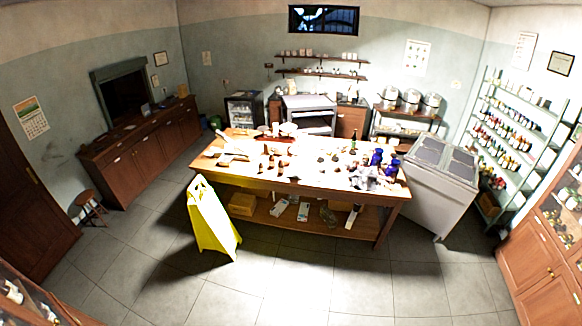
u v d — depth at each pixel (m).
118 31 2.151
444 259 1.761
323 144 2.083
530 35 1.355
